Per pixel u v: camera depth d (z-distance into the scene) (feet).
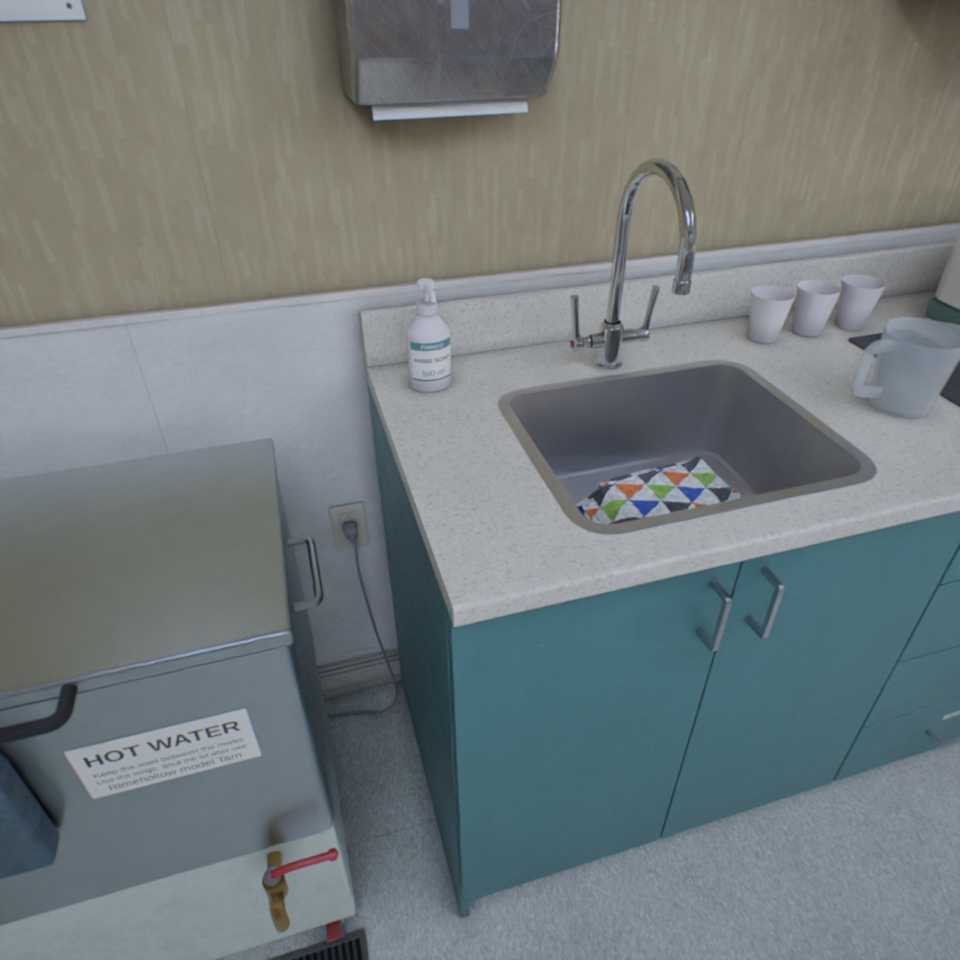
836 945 4.231
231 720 2.758
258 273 3.690
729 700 3.661
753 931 4.294
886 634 3.753
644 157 3.946
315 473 4.473
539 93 3.297
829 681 3.870
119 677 2.447
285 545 3.307
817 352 4.183
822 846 4.710
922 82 4.186
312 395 4.155
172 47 3.042
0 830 2.518
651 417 4.120
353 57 2.906
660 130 3.885
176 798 2.936
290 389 4.092
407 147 3.551
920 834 4.774
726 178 4.168
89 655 2.478
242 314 3.762
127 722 2.601
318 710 3.573
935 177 4.605
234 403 4.039
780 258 4.579
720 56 3.751
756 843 4.728
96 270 3.455
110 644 2.518
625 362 4.083
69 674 2.411
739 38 3.726
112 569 2.836
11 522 3.080
